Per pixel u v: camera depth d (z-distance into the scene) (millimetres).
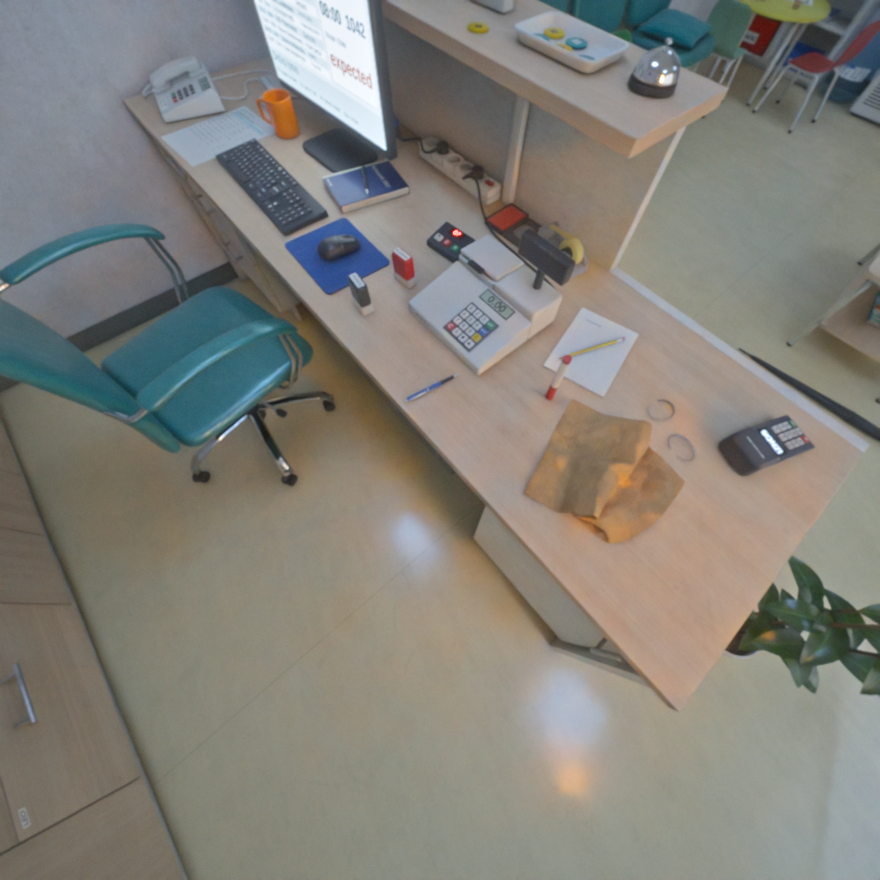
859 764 1136
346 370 1700
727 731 1161
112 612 1251
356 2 750
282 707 1153
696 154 2552
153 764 1086
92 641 1213
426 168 1125
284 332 957
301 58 985
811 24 2959
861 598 1343
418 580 1324
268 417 1584
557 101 645
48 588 1129
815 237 2209
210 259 1786
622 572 639
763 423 736
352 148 1136
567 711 1171
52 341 851
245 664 1199
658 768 1117
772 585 1078
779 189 2406
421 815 1056
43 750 842
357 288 801
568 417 760
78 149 1266
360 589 1305
